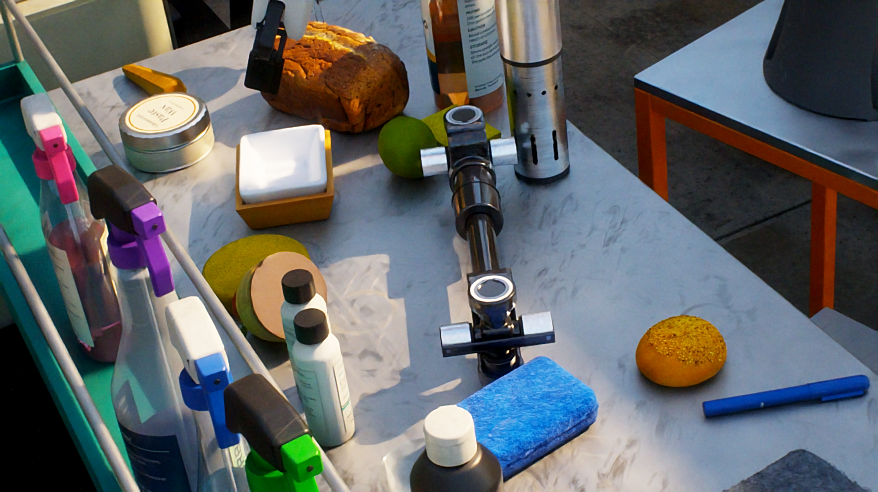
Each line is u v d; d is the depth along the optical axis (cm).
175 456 114.4
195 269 126.1
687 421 131.0
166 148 170.0
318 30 175.8
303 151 166.6
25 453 196.0
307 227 160.3
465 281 149.9
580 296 146.0
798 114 182.0
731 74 190.8
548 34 152.1
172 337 100.2
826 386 130.5
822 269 235.0
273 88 148.3
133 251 107.6
